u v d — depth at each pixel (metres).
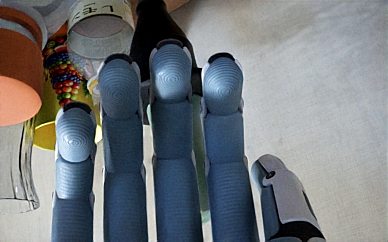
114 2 0.261
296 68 0.260
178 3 0.336
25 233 0.401
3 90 0.071
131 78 0.088
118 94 0.088
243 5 0.302
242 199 0.108
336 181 0.222
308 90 0.250
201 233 0.108
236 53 0.293
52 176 0.392
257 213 0.249
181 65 0.093
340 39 0.244
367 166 0.212
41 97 0.081
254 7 0.295
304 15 0.266
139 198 0.108
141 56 0.162
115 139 0.104
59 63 0.294
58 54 0.299
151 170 0.312
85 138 0.082
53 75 0.287
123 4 0.269
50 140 0.325
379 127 0.214
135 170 0.112
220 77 0.093
